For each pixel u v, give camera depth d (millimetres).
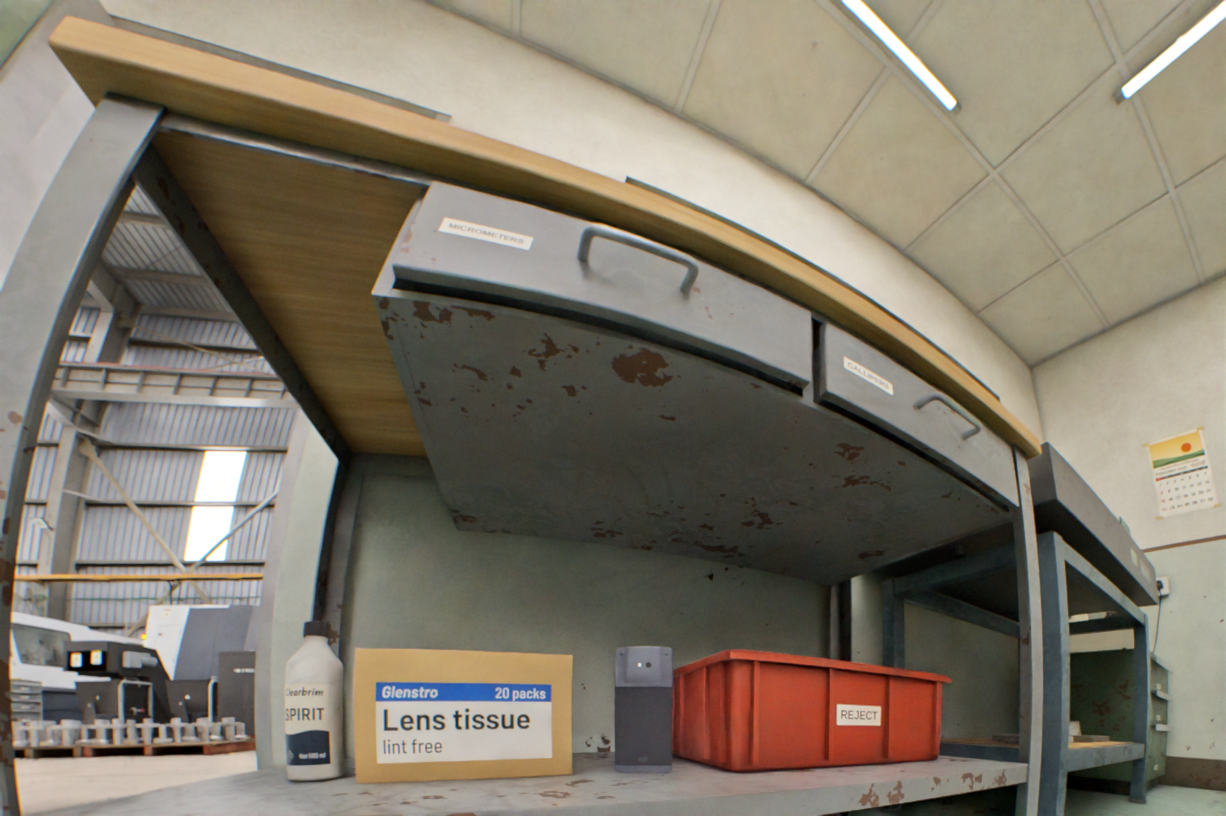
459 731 406
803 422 457
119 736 1411
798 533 806
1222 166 561
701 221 282
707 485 613
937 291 1497
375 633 618
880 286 1282
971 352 1635
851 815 1184
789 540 842
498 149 164
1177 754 1624
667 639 962
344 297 237
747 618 1071
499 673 431
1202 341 1162
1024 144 737
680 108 694
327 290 220
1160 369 1380
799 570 1028
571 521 696
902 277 1357
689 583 980
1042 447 720
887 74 584
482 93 415
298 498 486
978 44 458
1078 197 886
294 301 212
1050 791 817
